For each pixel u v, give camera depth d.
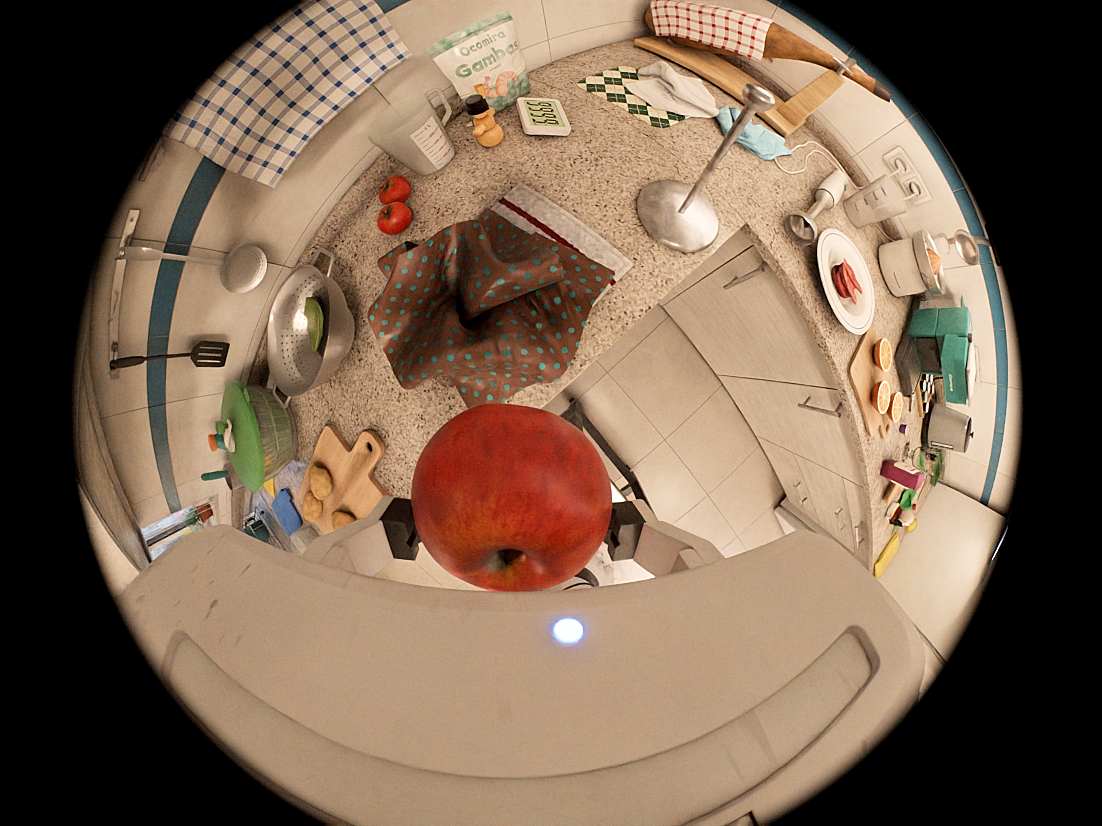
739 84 0.209
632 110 0.307
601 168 0.346
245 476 0.361
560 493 0.065
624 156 0.336
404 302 0.353
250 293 0.317
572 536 0.065
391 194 0.347
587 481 0.071
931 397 0.262
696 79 0.235
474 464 0.065
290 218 0.286
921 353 0.221
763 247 0.339
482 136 0.323
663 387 1.258
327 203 0.334
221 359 0.307
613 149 0.335
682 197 0.328
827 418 0.498
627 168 0.341
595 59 0.275
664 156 0.326
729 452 1.263
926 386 0.250
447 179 0.375
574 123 0.331
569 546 0.065
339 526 0.443
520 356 0.344
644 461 1.322
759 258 0.406
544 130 0.316
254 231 0.231
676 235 0.343
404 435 0.456
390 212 0.348
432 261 0.331
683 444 1.287
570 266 0.369
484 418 0.078
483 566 0.068
